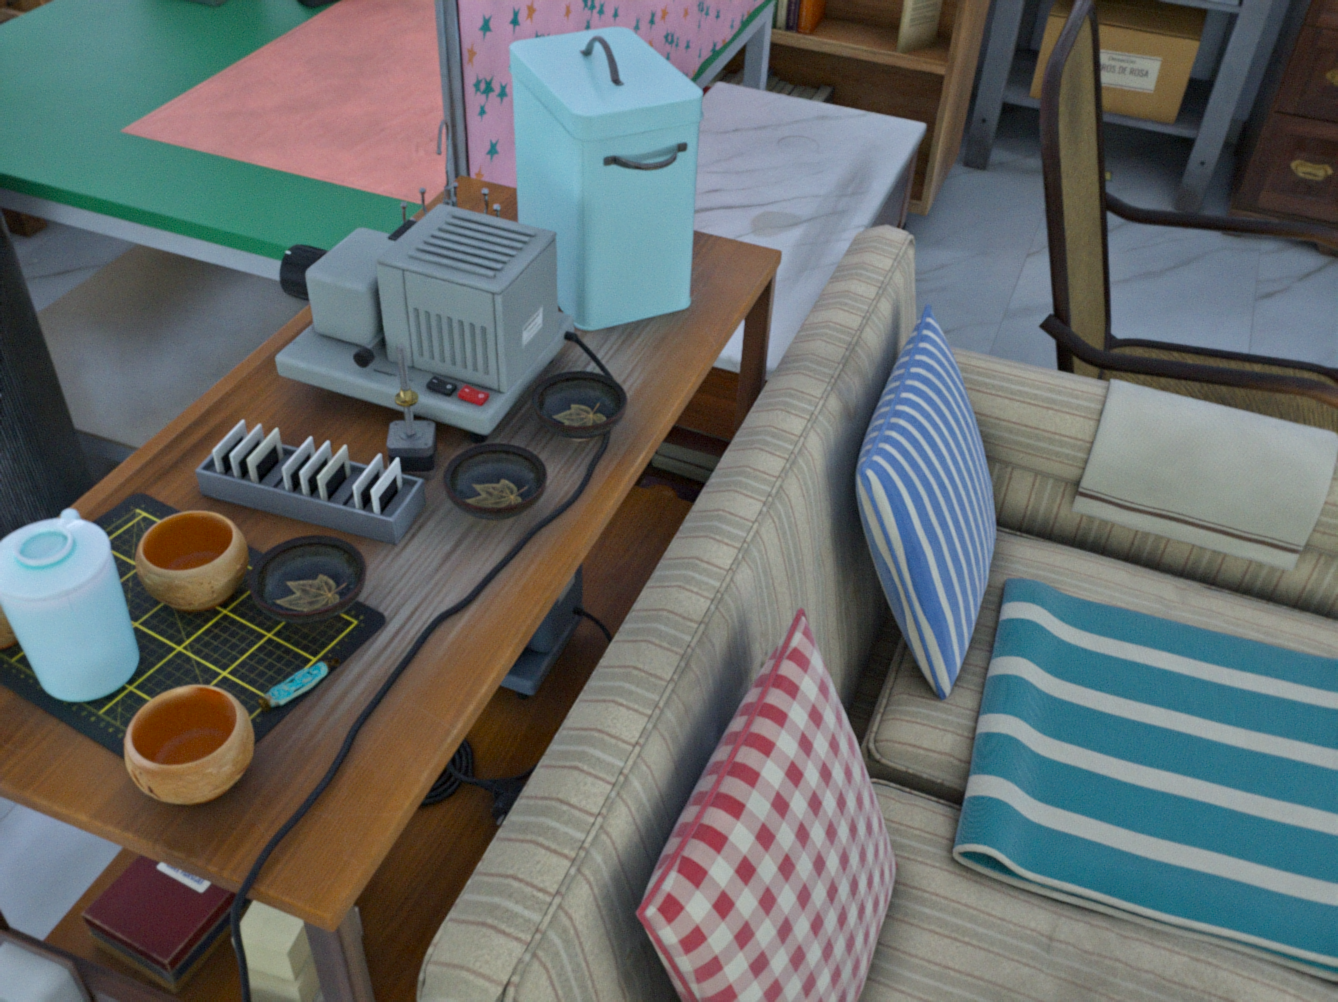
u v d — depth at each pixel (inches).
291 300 110.73
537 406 49.70
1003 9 143.24
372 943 52.04
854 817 52.70
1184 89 145.04
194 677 40.58
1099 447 75.35
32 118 87.64
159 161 83.86
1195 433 74.15
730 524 55.29
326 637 42.07
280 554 43.10
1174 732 67.50
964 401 70.53
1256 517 73.93
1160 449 74.40
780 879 47.30
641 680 48.42
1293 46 132.07
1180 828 62.95
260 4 104.85
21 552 37.01
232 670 40.85
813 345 65.91
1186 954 58.20
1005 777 63.53
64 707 39.48
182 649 41.43
